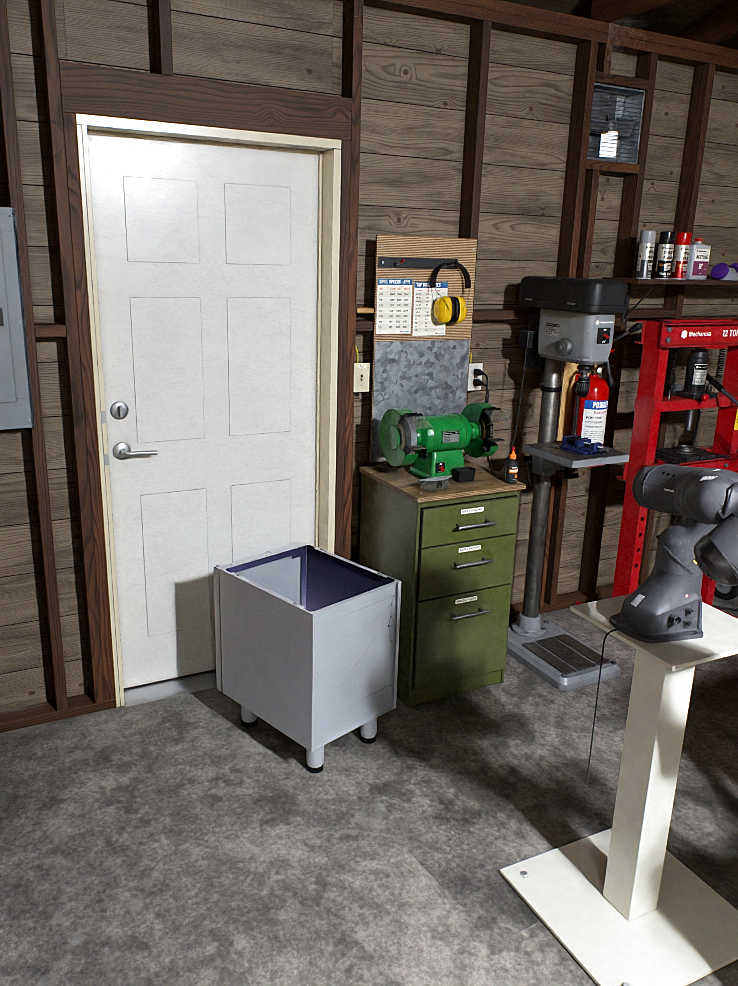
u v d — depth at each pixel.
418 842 2.418
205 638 3.294
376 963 2.001
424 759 2.817
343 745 2.883
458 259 3.233
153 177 2.738
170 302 2.871
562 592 4.154
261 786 2.649
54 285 2.668
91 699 3.056
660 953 2.038
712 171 3.865
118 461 2.939
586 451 3.204
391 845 2.402
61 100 2.460
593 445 3.190
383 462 3.242
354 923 2.118
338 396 3.161
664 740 1.992
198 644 3.287
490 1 3.017
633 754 2.050
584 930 2.100
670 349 3.937
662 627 1.867
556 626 3.749
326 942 2.058
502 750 2.882
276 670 2.678
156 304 2.851
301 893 2.212
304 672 2.567
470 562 3.064
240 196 2.886
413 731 2.980
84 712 3.021
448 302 3.164
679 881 2.277
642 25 3.688
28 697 2.998
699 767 2.818
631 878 2.105
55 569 2.829
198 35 2.668
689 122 3.701
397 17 2.961
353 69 2.847
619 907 2.159
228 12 2.692
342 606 2.591
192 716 3.033
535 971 1.992
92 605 2.926
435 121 3.138
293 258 3.040
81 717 3.005
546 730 3.012
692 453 3.668
